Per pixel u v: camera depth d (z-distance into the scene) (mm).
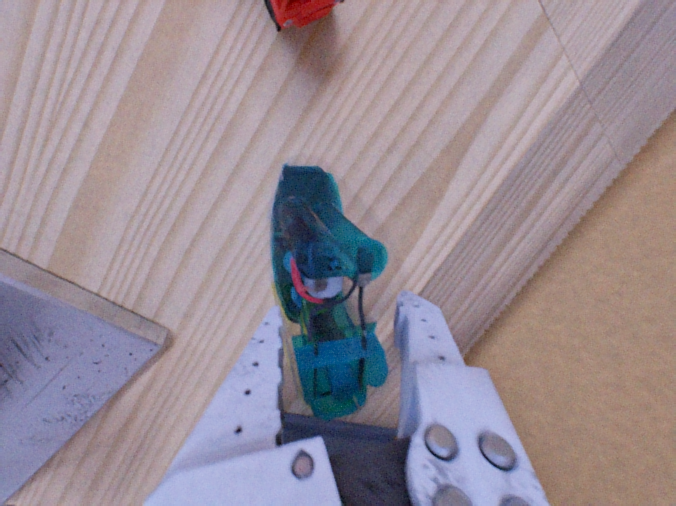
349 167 148
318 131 136
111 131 111
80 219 120
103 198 119
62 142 108
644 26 170
